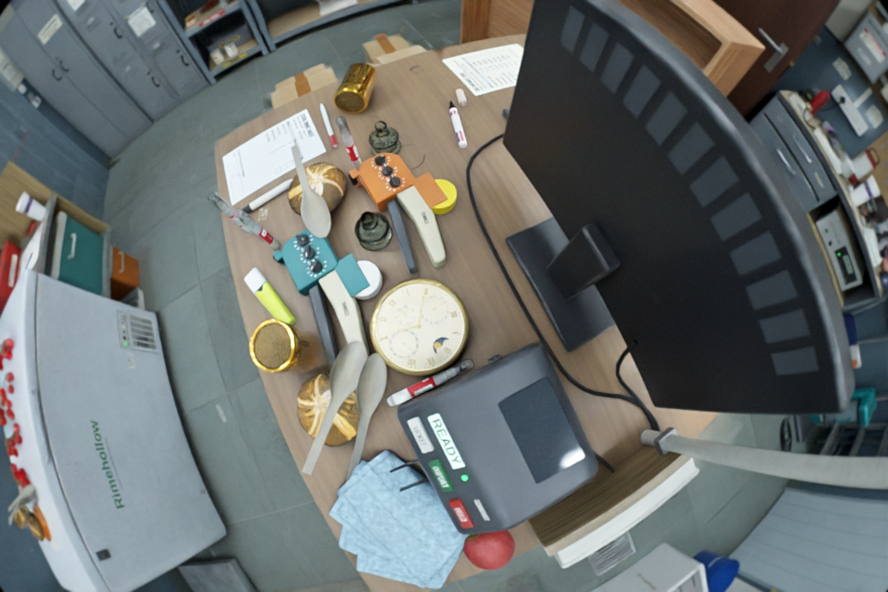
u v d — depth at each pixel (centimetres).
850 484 6.9
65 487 34.8
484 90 58.2
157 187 144.5
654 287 29.0
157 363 109.4
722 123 13.9
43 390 41.3
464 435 29.9
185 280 130.2
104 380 73.2
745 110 85.8
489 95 57.9
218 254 133.2
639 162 23.4
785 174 80.6
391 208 48.7
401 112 56.7
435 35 169.3
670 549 93.9
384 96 57.9
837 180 53.1
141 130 156.0
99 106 107.9
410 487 35.7
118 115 128.1
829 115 54.4
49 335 50.3
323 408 40.1
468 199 52.0
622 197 27.9
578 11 18.5
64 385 51.9
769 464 17.6
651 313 31.1
